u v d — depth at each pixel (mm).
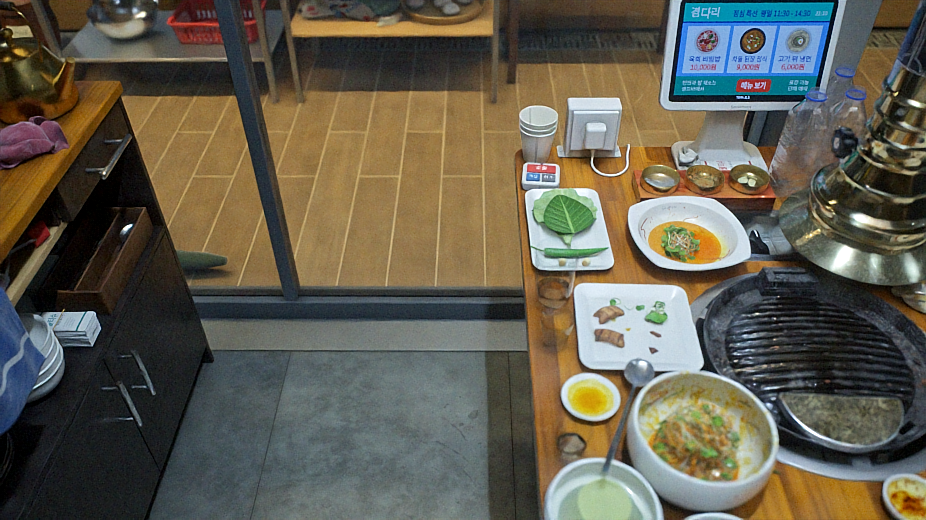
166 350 1703
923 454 944
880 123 1025
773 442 866
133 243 1570
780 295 1151
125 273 1534
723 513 890
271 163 1819
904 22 3453
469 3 3029
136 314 1550
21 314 1317
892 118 1005
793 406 961
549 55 3337
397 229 2428
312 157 2747
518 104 3018
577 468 907
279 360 2015
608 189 1377
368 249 2355
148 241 1643
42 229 1256
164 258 1691
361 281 2245
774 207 1332
